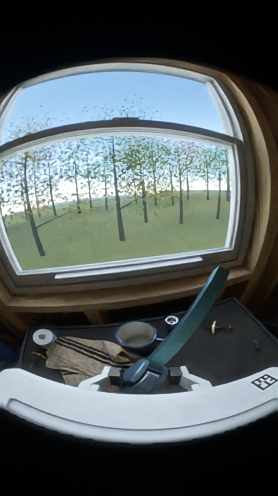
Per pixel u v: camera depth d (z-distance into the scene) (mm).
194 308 131
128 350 244
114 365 225
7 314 342
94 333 349
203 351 270
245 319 345
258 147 263
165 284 447
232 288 582
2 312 334
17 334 405
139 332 325
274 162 266
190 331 117
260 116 163
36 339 265
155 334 262
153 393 161
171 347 108
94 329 364
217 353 254
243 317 355
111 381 74
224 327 336
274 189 312
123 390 70
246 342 262
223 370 196
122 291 424
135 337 333
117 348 235
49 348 257
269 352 199
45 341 265
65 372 193
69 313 563
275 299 857
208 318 382
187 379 68
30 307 343
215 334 318
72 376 182
